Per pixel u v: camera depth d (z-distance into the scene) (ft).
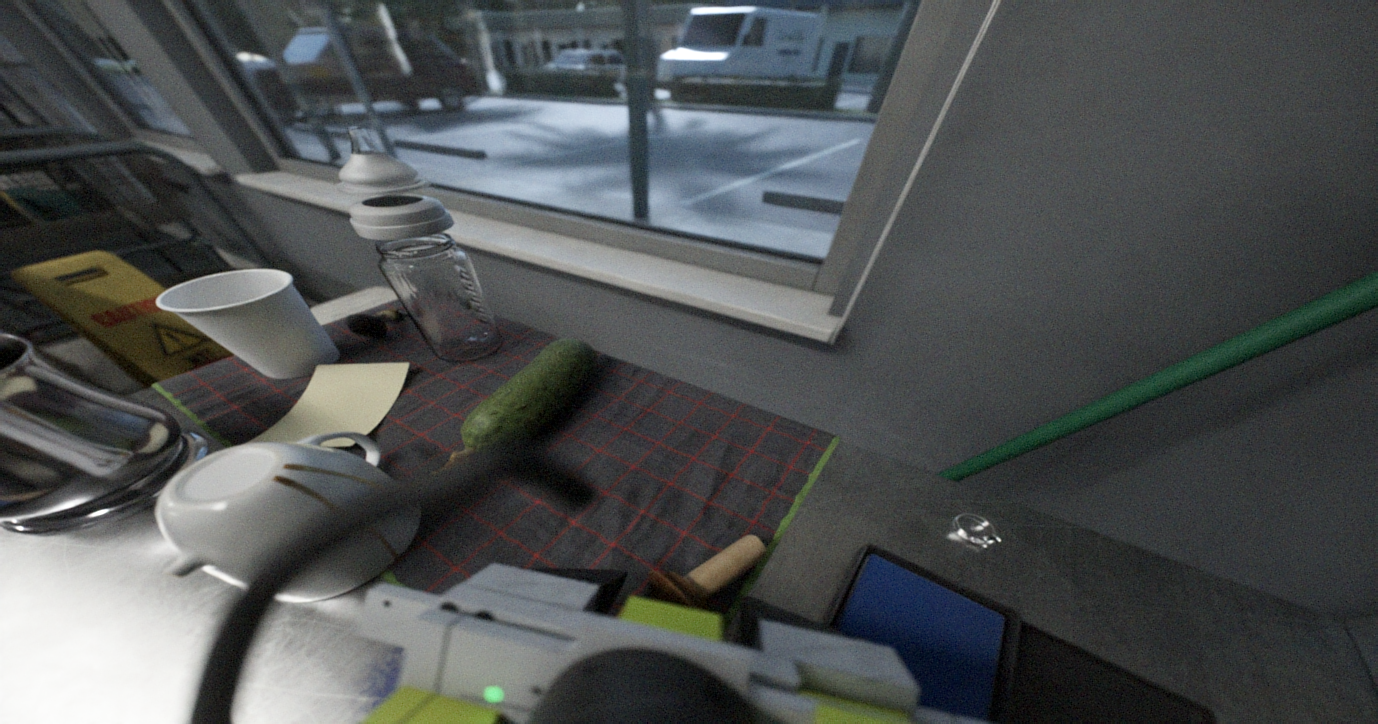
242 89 4.077
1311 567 0.888
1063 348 1.713
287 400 1.103
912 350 2.064
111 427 0.778
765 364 2.653
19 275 3.659
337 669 0.623
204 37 3.756
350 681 0.611
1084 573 0.752
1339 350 1.105
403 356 1.270
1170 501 1.314
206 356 4.724
